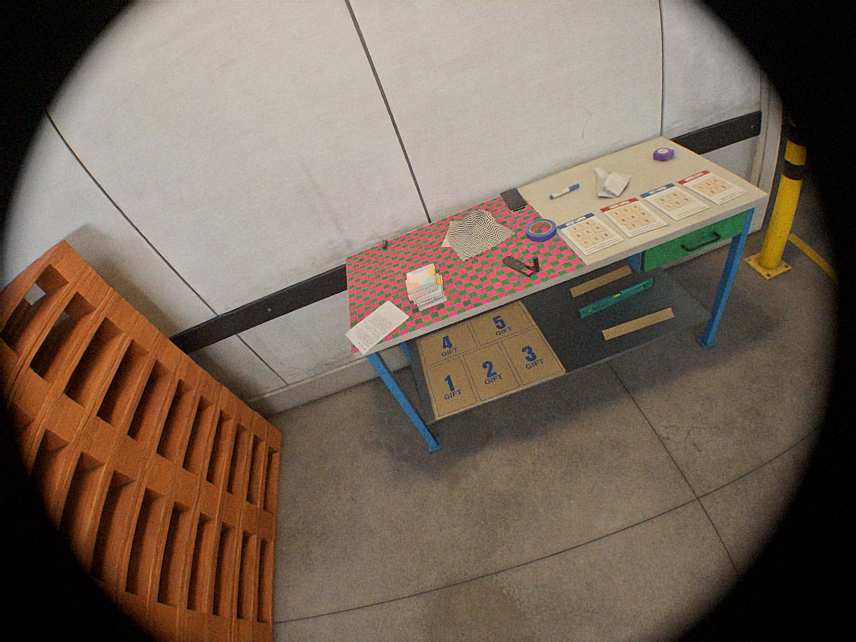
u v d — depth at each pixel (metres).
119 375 1.500
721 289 1.498
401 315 1.320
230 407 1.887
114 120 1.179
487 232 1.463
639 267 1.302
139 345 1.455
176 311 1.781
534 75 1.362
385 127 1.405
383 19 1.159
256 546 1.645
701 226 1.170
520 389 1.710
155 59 1.089
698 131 1.595
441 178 1.585
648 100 1.489
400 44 1.221
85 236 1.431
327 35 1.162
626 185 1.415
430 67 1.288
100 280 1.356
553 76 1.373
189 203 1.448
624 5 1.216
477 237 1.484
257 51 1.151
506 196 1.604
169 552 1.274
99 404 1.166
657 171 1.414
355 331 1.342
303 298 1.841
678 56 1.368
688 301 1.717
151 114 1.201
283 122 1.323
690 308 1.687
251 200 1.495
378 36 1.192
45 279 1.170
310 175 1.475
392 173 1.532
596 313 1.861
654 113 1.533
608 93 1.447
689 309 1.686
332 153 1.434
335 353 2.182
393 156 1.486
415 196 1.619
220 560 1.491
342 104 1.322
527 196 1.584
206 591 1.265
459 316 1.245
